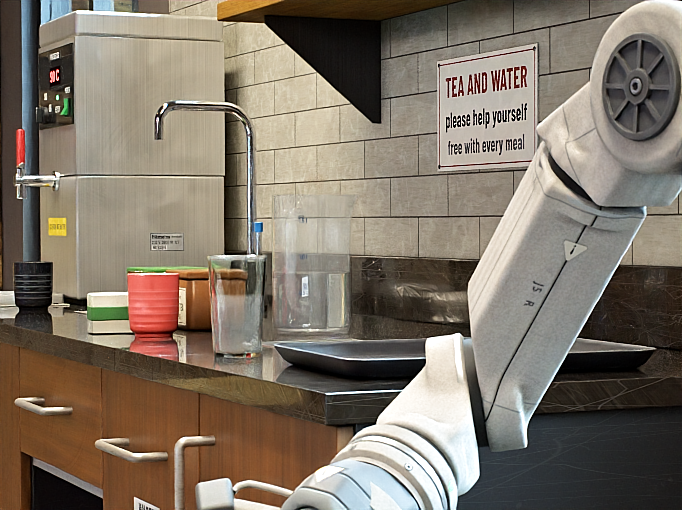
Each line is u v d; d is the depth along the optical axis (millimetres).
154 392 2121
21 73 5102
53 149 3462
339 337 2392
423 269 2748
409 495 798
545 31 2425
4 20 5282
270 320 2810
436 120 2723
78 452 2427
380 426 825
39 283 3153
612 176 773
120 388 2246
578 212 796
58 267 3438
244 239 3475
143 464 2163
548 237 810
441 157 2704
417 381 875
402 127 2831
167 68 3388
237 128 3503
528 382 861
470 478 847
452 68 2668
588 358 1825
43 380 2593
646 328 2193
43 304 3161
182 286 2565
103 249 3341
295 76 3230
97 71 3331
